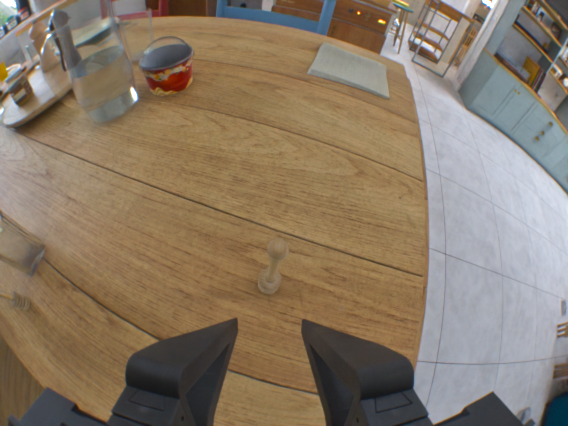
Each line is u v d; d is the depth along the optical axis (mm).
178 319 198
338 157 317
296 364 194
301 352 200
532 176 1827
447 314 979
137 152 281
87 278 197
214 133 310
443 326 947
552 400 540
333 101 381
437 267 1099
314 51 477
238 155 297
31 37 219
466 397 753
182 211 251
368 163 321
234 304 214
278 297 223
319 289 231
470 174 1515
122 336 179
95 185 249
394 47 2579
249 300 218
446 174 1451
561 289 1136
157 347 68
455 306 1003
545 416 521
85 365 152
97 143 281
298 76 407
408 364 59
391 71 494
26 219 206
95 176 255
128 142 287
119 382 155
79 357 154
